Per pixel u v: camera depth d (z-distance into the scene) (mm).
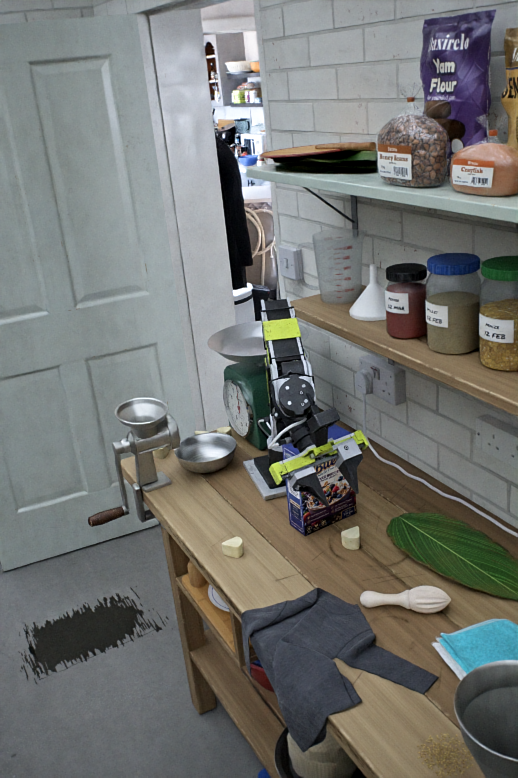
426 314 1409
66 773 2194
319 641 1339
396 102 1586
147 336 3056
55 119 2667
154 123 2851
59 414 3019
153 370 3121
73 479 3132
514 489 1580
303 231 2064
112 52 2665
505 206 1101
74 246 2834
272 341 1500
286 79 1937
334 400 2160
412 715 1175
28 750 2283
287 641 1330
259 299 4238
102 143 2756
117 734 2310
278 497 1803
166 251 2975
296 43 1854
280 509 1754
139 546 3230
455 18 1320
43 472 3070
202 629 2252
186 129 2916
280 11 1878
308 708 1229
